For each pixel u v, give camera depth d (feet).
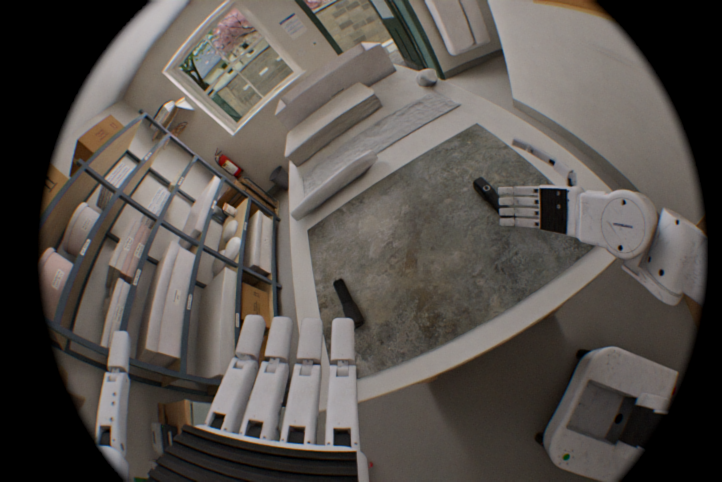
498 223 1.526
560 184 1.367
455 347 1.330
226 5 3.778
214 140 7.615
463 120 2.192
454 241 1.651
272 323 0.439
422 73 2.698
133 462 1.459
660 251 0.390
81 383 1.388
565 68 2.738
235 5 4.025
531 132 1.684
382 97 3.397
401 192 2.136
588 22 1.299
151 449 2.069
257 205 8.132
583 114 3.165
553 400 2.561
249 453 0.179
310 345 0.410
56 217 1.409
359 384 1.519
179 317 3.496
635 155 2.252
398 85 3.378
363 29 12.900
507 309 1.265
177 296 3.667
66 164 1.952
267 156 9.144
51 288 1.036
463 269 1.525
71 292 1.571
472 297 1.410
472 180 1.797
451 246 1.646
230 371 0.335
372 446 3.663
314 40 5.907
